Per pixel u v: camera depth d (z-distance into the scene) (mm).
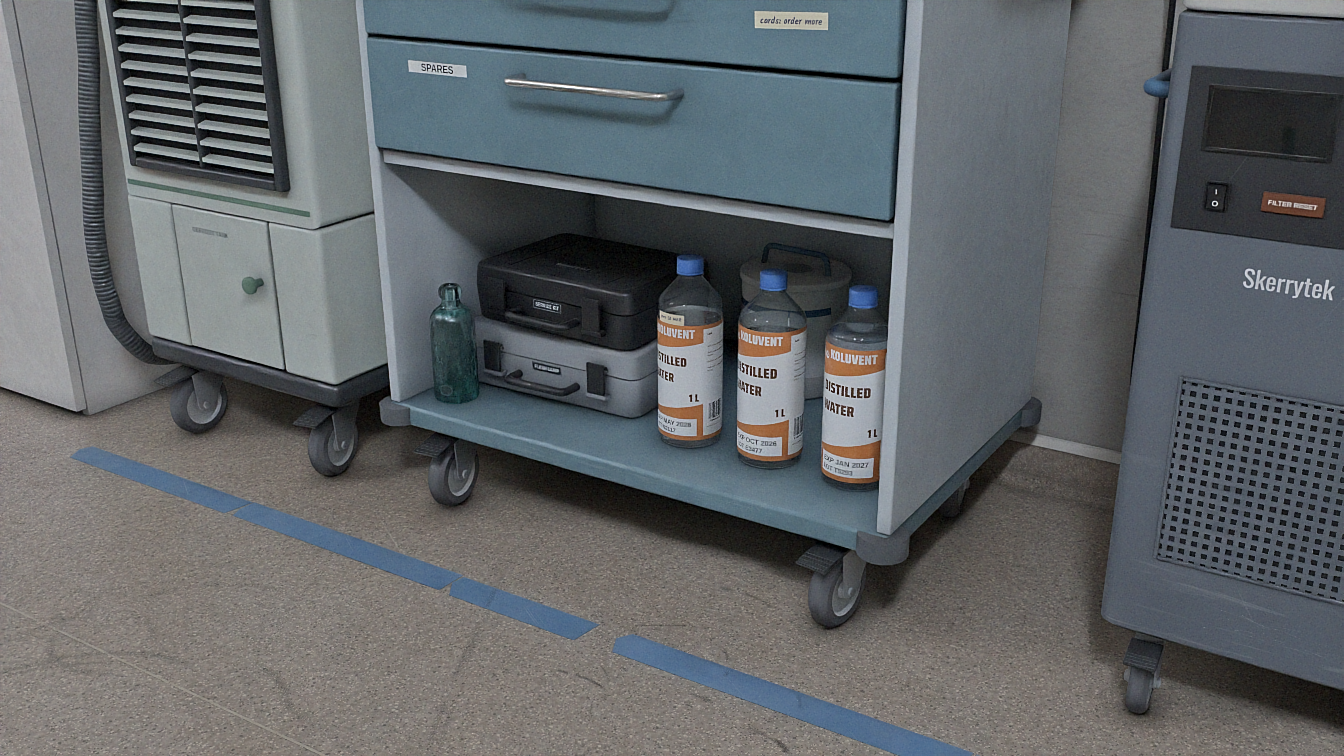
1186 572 1348
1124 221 1780
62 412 2243
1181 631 1371
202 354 2055
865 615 1635
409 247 1825
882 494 1485
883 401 1563
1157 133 1667
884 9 1298
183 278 2018
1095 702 1465
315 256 1841
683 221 2092
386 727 1424
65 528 1851
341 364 1909
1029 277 1756
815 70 1359
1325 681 1306
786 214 1448
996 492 1954
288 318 1914
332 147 1814
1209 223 1228
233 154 1865
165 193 1977
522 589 1694
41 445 2116
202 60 1838
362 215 1901
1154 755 1378
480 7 1564
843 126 1361
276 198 1847
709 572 1734
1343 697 1473
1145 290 1289
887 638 1586
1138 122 1730
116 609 1650
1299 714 1444
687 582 1710
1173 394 1298
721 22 1399
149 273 2060
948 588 1695
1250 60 1167
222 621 1623
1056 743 1397
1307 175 1170
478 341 1910
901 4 1290
